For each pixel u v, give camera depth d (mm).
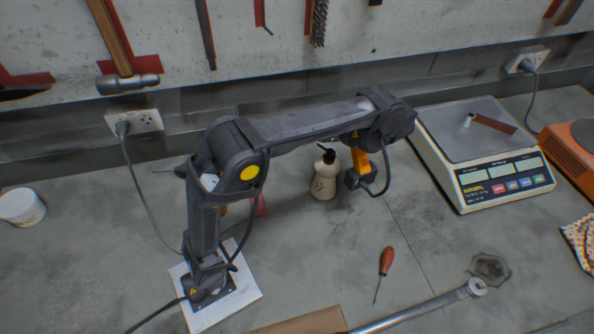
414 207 869
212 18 611
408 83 993
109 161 886
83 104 741
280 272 743
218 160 412
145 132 856
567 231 824
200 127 897
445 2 730
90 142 831
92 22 559
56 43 569
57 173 867
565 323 804
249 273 720
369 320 687
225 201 423
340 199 875
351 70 890
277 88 866
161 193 863
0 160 795
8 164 800
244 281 708
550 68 1142
